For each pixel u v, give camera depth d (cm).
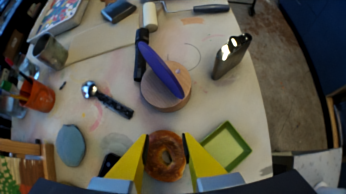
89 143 33.0
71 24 44.2
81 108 36.0
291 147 92.7
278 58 115.0
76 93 37.5
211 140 30.2
